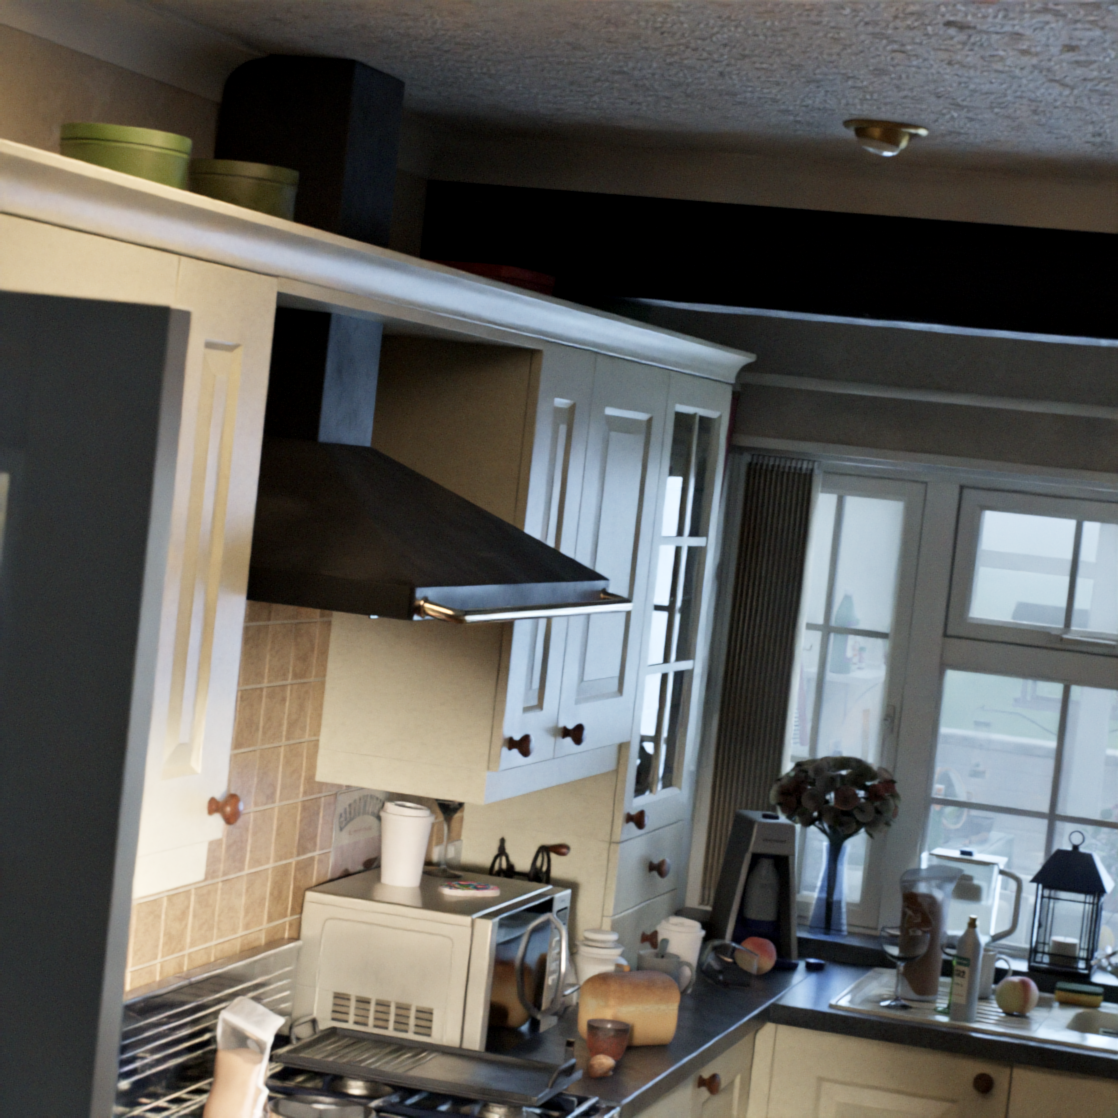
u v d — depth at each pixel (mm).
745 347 6153
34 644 2065
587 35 3588
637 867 5595
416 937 4641
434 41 3783
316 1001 4694
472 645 4685
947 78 3627
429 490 4253
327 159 4064
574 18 3460
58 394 2057
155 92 3924
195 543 3438
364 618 4740
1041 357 5967
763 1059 5575
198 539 3440
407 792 4721
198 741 3516
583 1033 4978
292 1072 4577
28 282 2959
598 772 5322
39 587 2063
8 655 2071
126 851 2064
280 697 4585
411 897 4728
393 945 4653
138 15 3749
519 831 5507
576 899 5474
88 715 2053
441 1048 4577
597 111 4361
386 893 4742
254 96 4096
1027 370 5976
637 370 5188
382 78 4153
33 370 2062
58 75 3654
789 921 5961
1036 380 5970
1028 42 3277
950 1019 5583
